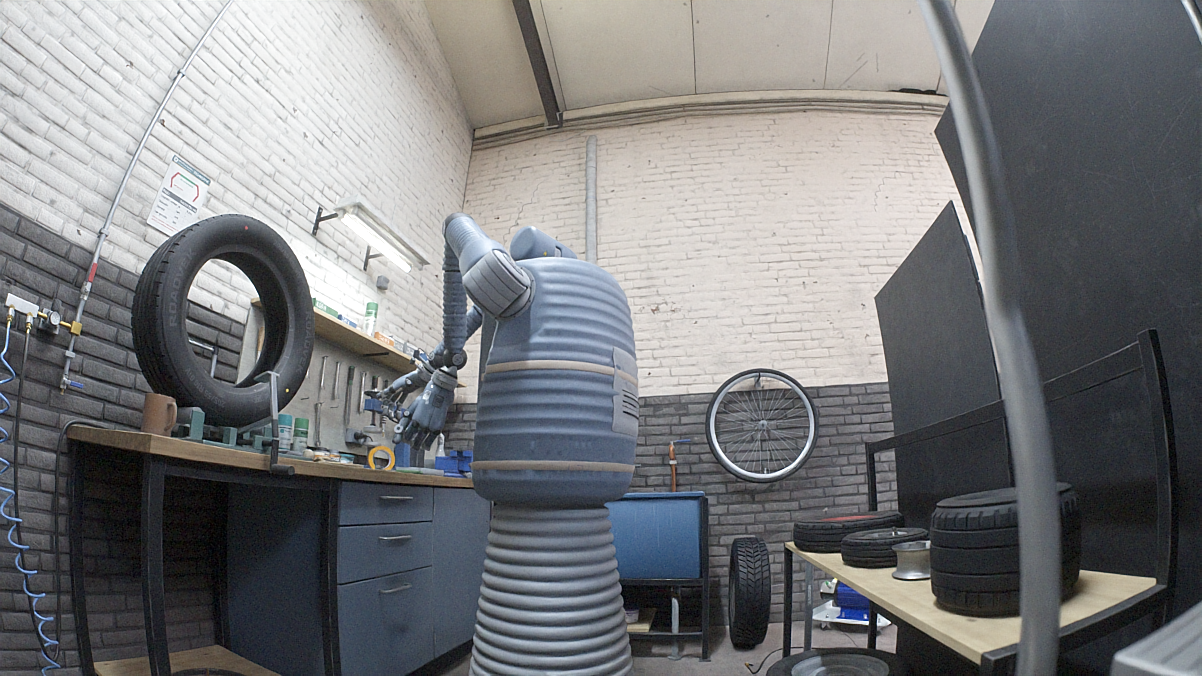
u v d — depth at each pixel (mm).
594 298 1149
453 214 1382
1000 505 498
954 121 983
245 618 1267
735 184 3242
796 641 2075
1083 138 512
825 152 3158
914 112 3084
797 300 2932
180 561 1192
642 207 3350
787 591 1647
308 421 1779
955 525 557
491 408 1073
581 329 1099
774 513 2635
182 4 1044
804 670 1349
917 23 2589
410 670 1480
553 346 1073
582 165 3566
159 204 1178
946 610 556
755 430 2790
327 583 1191
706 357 2969
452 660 1886
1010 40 629
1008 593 449
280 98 1723
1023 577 196
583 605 993
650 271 3207
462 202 3717
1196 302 304
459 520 2027
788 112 3318
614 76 3446
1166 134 294
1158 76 264
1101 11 327
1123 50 320
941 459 1280
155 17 946
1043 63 553
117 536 957
